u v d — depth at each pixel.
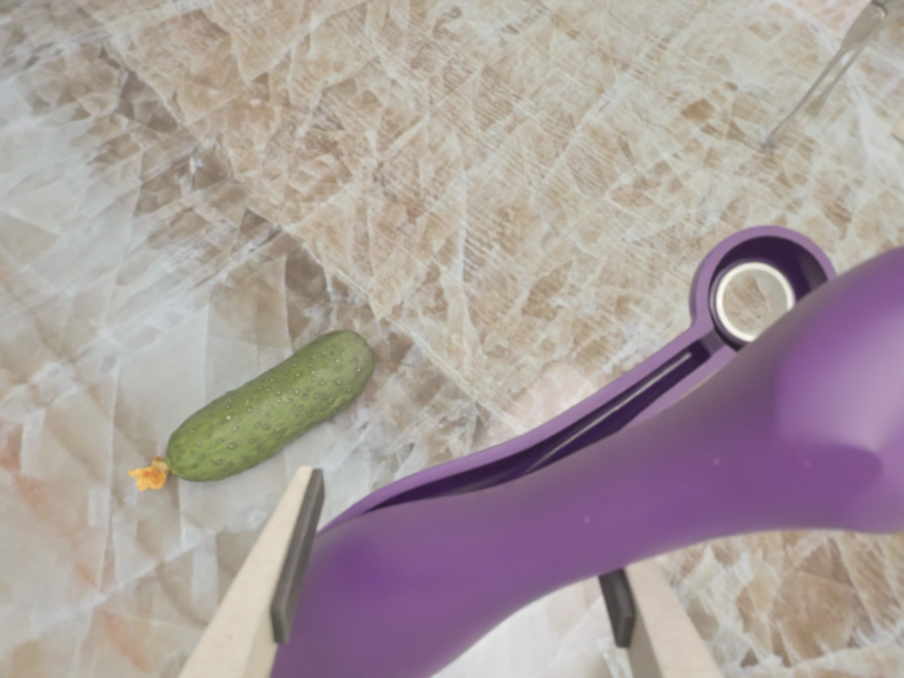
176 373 0.438
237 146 0.512
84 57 0.542
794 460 0.065
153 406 0.429
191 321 0.453
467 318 0.462
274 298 0.463
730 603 0.395
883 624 0.393
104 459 0.414
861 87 0.561
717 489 0.072
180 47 0.550
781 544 0.410
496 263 0.480
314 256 0.477
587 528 0.083
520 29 0.572
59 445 0.417
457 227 0.491
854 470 0.063
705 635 0.387
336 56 0.552
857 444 0.062
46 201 0.487
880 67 0.571
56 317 0.451
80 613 0.380
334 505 0.409
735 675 0.380
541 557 0.088
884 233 0.503
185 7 0.568
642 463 0.081
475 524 0.098
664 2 0.592
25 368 0.436
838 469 0.064
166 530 0.399
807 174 0.523
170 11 0.565
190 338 0.448
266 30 0.561
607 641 0.384
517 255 0.484
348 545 0.111
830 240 0.499
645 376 0.139
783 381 0.066
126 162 0.503
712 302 0.144
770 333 0.075
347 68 0.548
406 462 0.421
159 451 0.418
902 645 0.389
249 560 0.095
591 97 0.545
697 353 0.139
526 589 0.090
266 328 0.453
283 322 0.456
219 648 0.081
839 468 0.063
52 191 0.490
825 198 0.514
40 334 0.446
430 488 0.141
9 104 0.520
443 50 0.559
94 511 0.402
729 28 0.582
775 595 0.398
